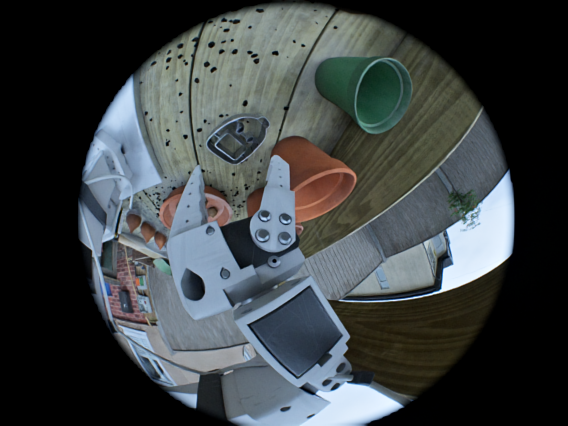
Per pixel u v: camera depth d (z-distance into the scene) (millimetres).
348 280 1775
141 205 102
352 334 130
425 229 1436
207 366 681
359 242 2264
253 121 116
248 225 59
